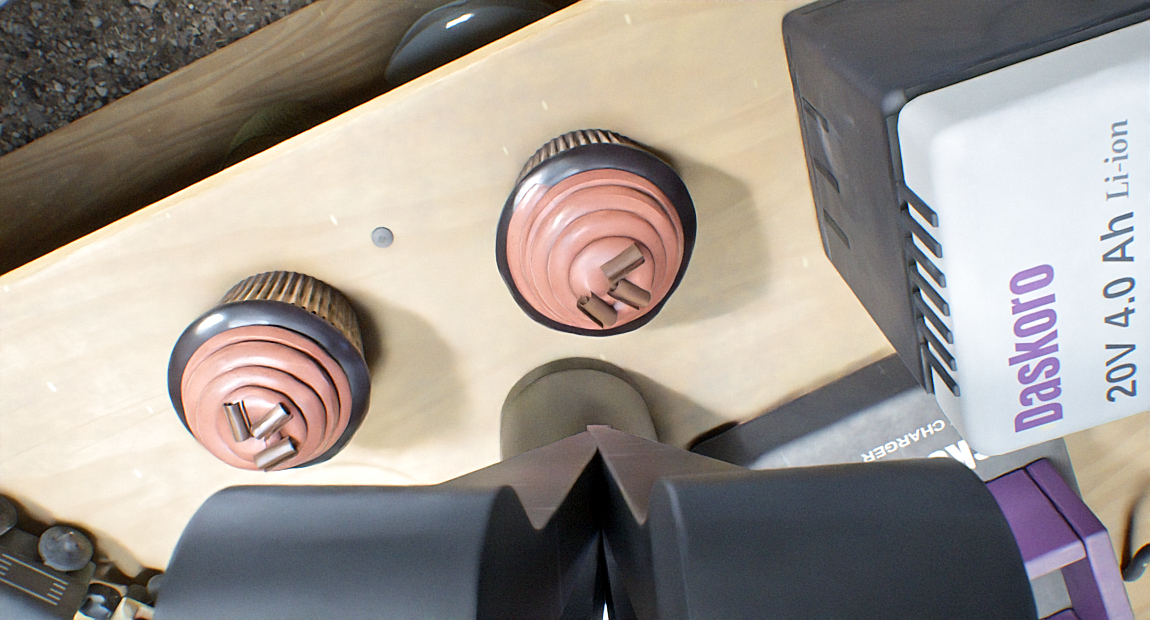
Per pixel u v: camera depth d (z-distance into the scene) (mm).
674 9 305
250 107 828
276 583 56
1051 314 222
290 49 807
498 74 311
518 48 308
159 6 1107
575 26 306
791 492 58
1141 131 202
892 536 55
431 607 55
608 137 314
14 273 342
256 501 61
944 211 211
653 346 365
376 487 63
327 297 330
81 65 1131
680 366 370
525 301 308
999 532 55
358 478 383
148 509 382
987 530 55
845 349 372
